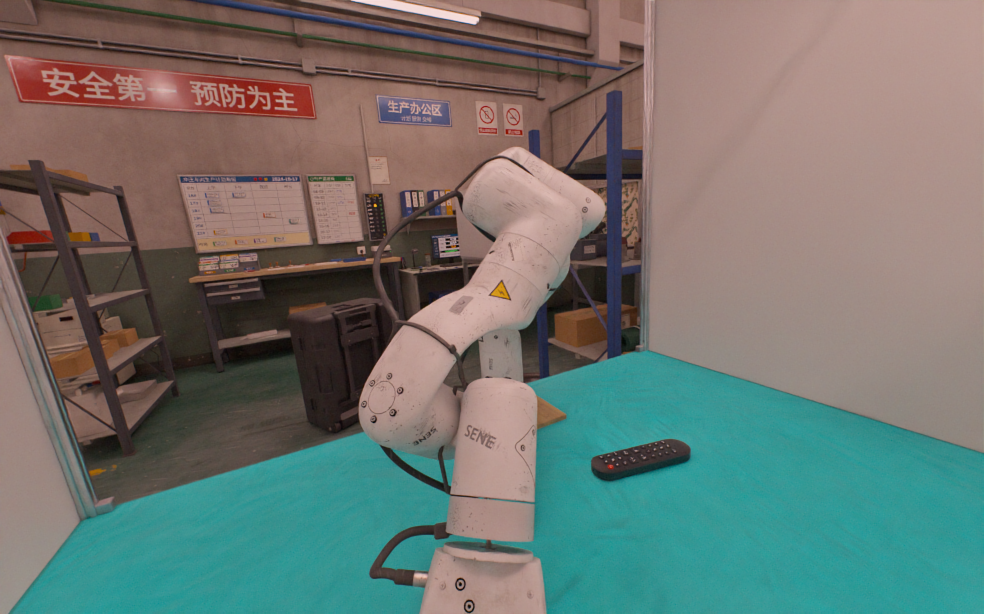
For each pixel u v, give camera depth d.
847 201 0.713
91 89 3.136
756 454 0.653
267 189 3.812
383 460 0.716
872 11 0.644
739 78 0.842
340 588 0.460
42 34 2.951
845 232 0.723
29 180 2.025
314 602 0.445
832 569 0.438
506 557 0.278
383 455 0.733
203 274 3.468
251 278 3.527
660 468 0.635
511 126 4.962
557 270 0.419
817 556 0.456
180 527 0.582
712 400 0.851
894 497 0.537
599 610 0.411
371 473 0.680
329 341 2.168
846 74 0.686
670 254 1.073
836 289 0.750
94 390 2.199
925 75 0.604
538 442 0.738
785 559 0.455
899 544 0.463
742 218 0.885
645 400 0.874
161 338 2.904
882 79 0.647
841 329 0.753
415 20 4.057
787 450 0.657
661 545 0.487
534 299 0.397
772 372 0.882
